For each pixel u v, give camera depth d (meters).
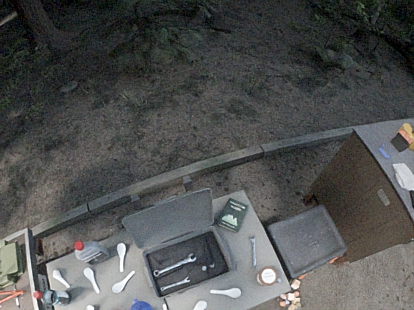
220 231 1.119
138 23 1.865
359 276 1.735
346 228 1.503
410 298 1.630
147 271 1.008
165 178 1.959
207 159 2.002
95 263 1.080
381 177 1.027
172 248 1.073
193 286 1.047
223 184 2.044
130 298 1.042
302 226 1.271
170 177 1.959
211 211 0.987
